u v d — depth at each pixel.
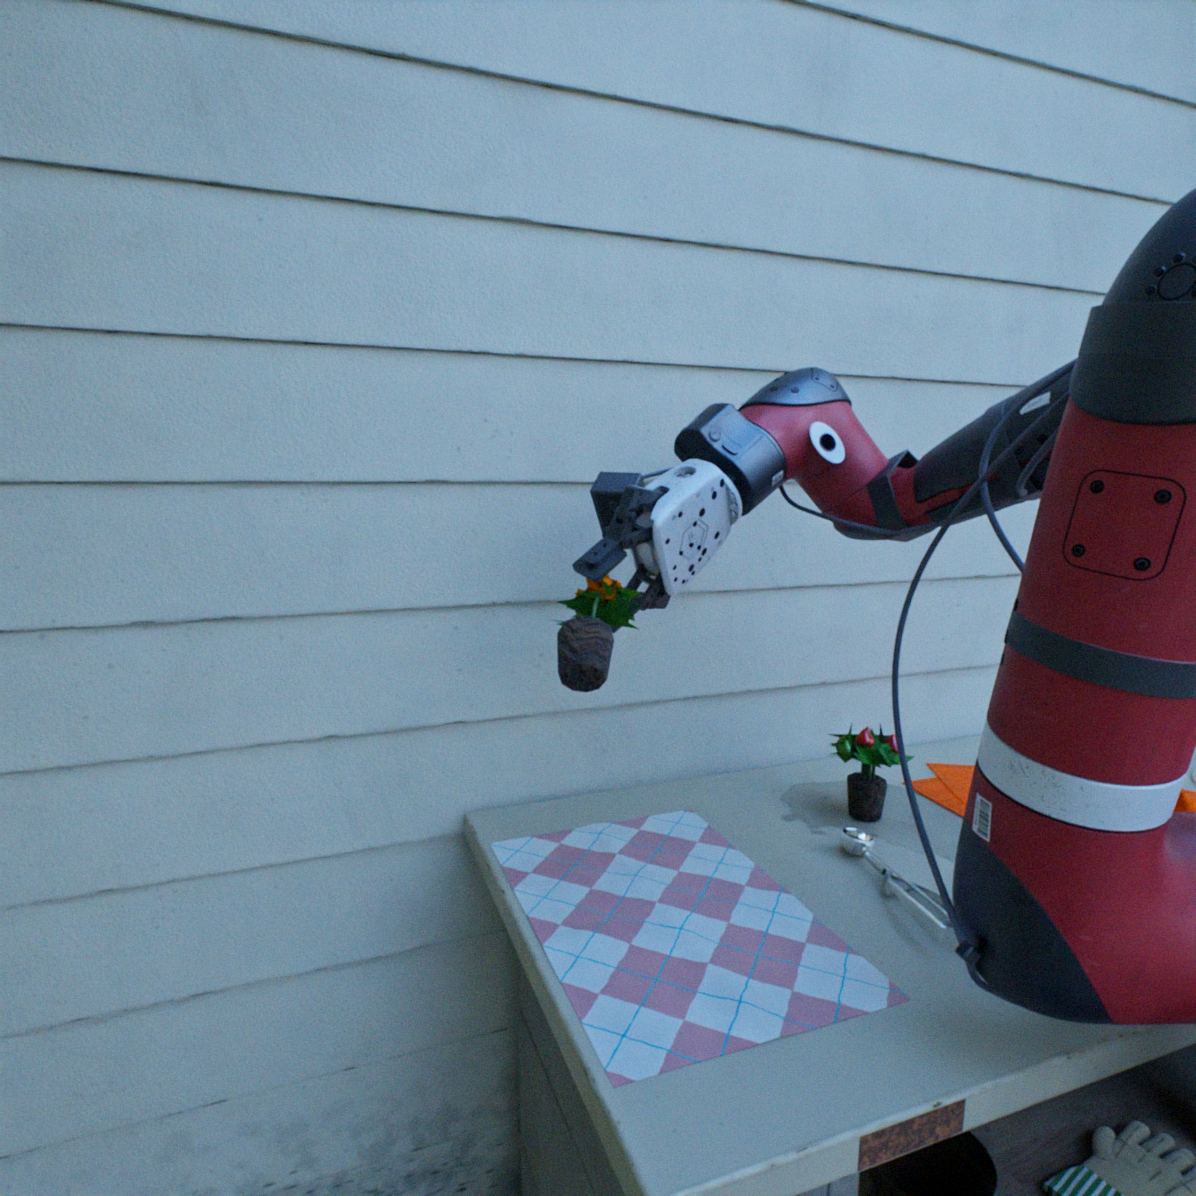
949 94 1.054
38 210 0.723
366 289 0.834
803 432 0.732
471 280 0.872
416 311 0.855
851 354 1.065
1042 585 0.426
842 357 1.061
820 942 0.683
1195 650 0.387
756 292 1.002
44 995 0.837
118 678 0.813
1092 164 1.160
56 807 0.814
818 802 0.982
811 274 1.028
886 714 1.202
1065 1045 0.561
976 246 1.110
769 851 0.852
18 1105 0.848
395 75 0.812
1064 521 0.411
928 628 1.202
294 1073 0.953
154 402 0.782
